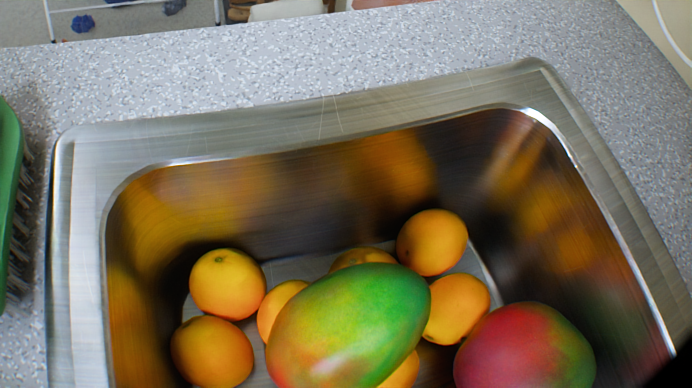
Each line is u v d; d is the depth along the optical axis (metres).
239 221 0.339
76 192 0.258
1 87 0.322
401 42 0.383
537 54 0.373
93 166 0.275
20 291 0.199
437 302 0.305
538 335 0.228
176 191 0.301
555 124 0.309
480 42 0.384
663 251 0.206
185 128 0.304
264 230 0.355
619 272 0.217
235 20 1.765
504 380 0.211
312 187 0.331
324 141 0.304
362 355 0.208
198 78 0.345
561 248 0.282
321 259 0.393
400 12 0.413
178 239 0.332
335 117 0.318
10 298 0.193
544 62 0.359
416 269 0.350
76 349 0.176
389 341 0.211
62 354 0.171
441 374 0.292
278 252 0.384
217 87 0.339
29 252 0.221
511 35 0.392
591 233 0.253
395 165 0.339
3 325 0.178
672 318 0.165
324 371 0.205
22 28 1.685
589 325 0.230
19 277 0.206
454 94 0.335
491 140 0.348
